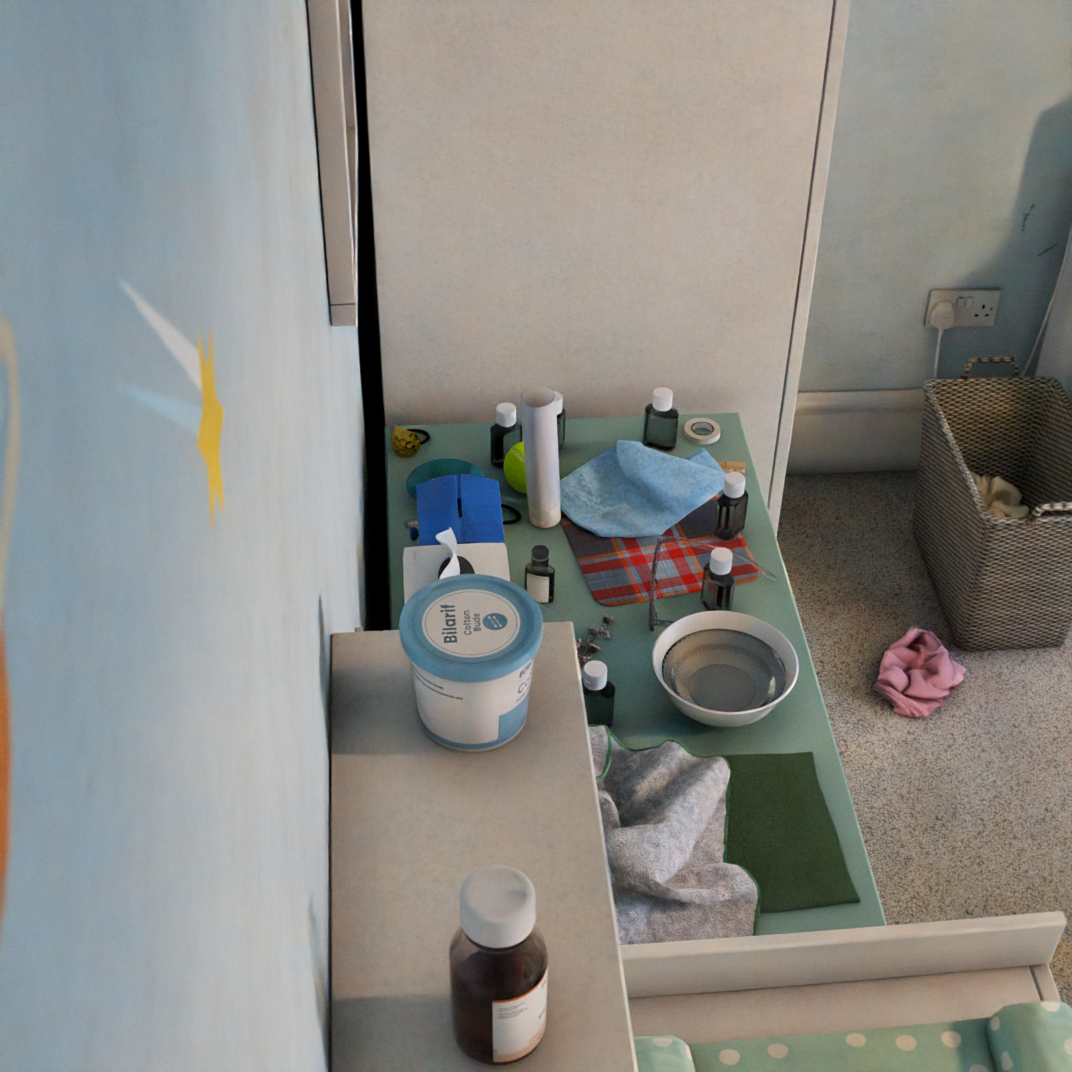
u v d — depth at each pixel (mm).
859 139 2934
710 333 2123
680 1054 1394
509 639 1012
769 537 1979
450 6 1785
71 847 282
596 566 1933
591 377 2155
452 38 1812
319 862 909
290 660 784
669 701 1777
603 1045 896
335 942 944
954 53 2827
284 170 883
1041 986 1511
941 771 2841
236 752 541
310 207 1123
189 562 451
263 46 768
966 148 2963
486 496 1880
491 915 804
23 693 254
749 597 1900
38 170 278
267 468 708
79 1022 279
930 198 3032
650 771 1658
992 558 2858
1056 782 2824
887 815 2767
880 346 3262
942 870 2681
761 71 1871
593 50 1836
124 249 364
